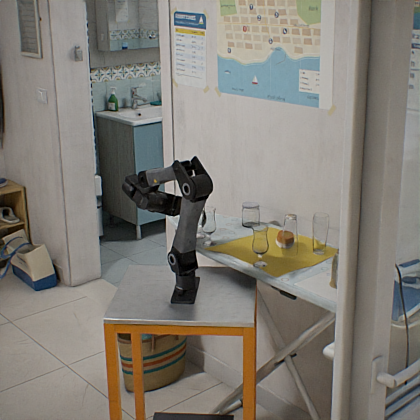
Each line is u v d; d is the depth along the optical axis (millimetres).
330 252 2454
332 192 2524
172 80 3090
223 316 2135
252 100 2736
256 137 2763
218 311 2167
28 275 4282
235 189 2925
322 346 2730
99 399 3147
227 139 2897
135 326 2132
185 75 3013
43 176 4246
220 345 3237
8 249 4382
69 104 3977
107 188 5099
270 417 3006
